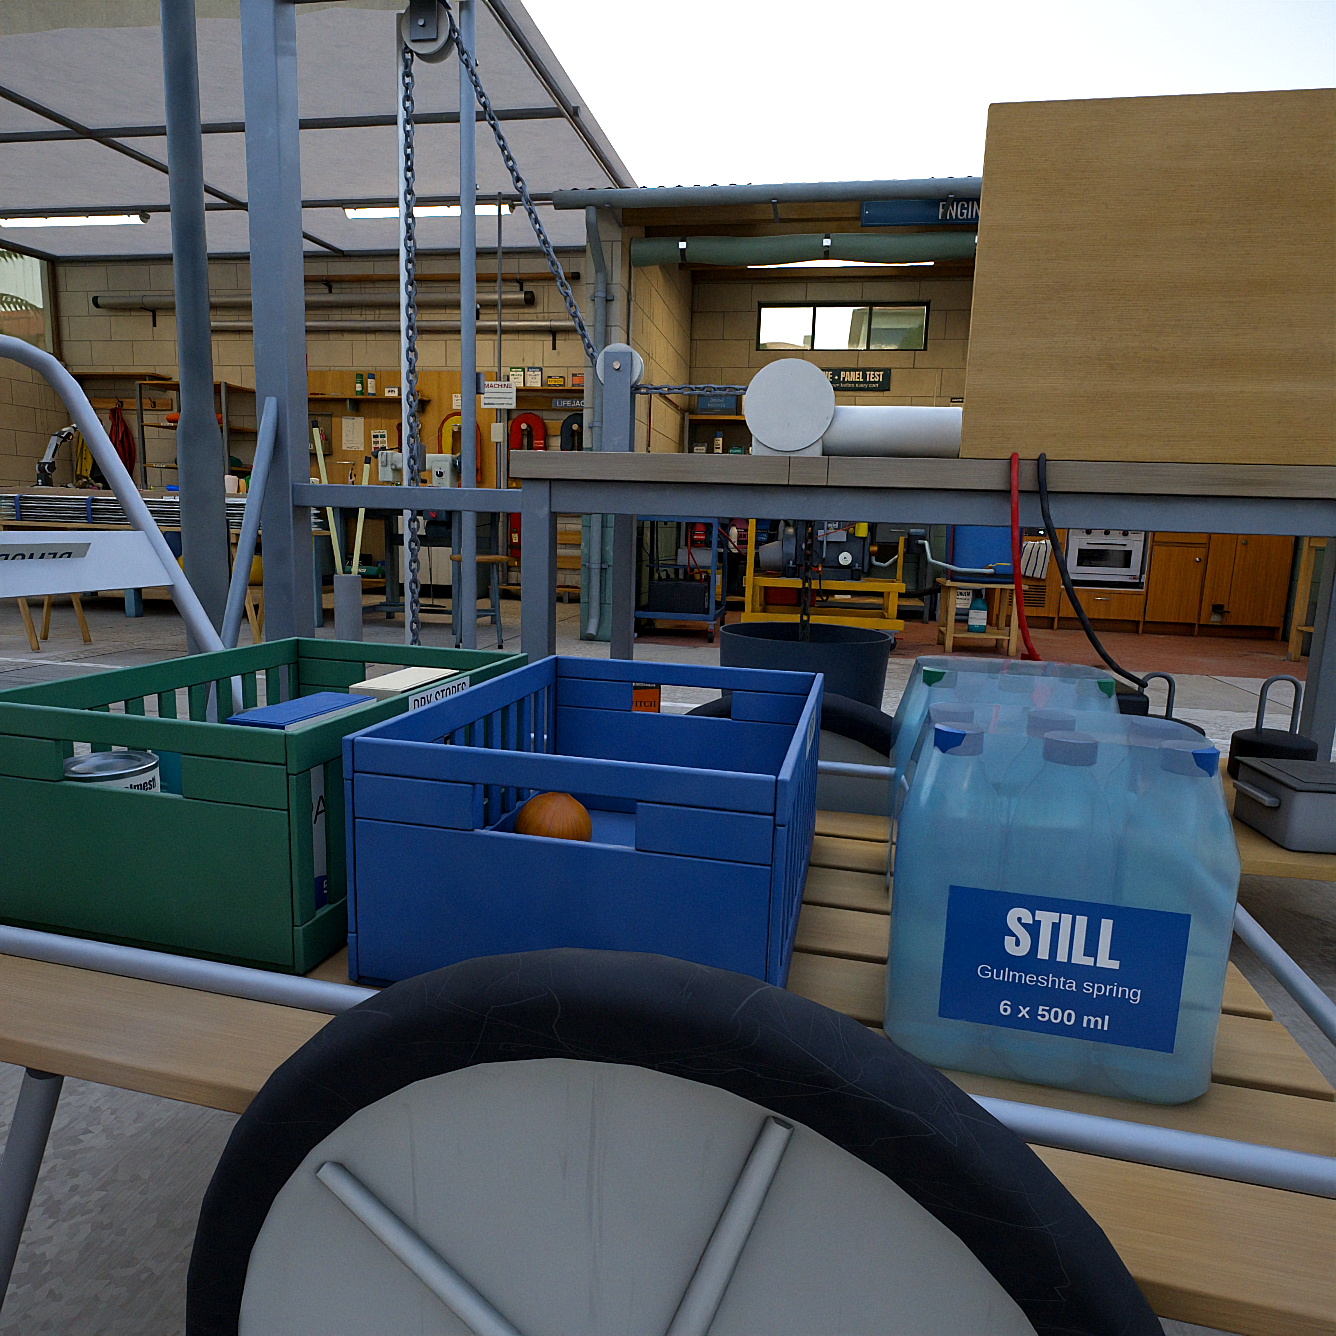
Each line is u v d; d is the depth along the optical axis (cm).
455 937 58.6
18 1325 75.8
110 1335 75.2
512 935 57.6
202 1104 51.1
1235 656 546.2
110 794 63.4
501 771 56.0
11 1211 61.0
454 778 56.9
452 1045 39.8
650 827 54.3
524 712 88.4
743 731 92.5
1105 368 127.3
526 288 754.1
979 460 132.1
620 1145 40.2
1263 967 147.1
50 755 64.2
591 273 489.1
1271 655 556.9
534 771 55.5
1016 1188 34.7
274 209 186.1
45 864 65.9
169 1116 102.4
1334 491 124.7
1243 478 126.4
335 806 64.1
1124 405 127.6
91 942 53.4
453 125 488.3
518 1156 41.6
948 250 456.2
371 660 101.3
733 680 91.9
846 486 137.1
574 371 757.7
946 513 136.5
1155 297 124.9
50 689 72.9
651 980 37.8
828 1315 38.8
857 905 77.1
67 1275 80.9
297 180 190.8
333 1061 41.4
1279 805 142.3
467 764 56.5
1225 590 641.1
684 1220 39.9
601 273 480.4
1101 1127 39.8
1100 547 655.2
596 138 503.7
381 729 61.8
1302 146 119.1
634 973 38.2
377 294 763.9
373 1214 43.4
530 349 761.3
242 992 50.1
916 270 691.4
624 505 144.9
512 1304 42.8
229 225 697.6
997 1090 52.0
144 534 113.8
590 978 38.4
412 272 195.2
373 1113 42.5
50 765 64.3
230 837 61.4
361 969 60.7
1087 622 131.8
